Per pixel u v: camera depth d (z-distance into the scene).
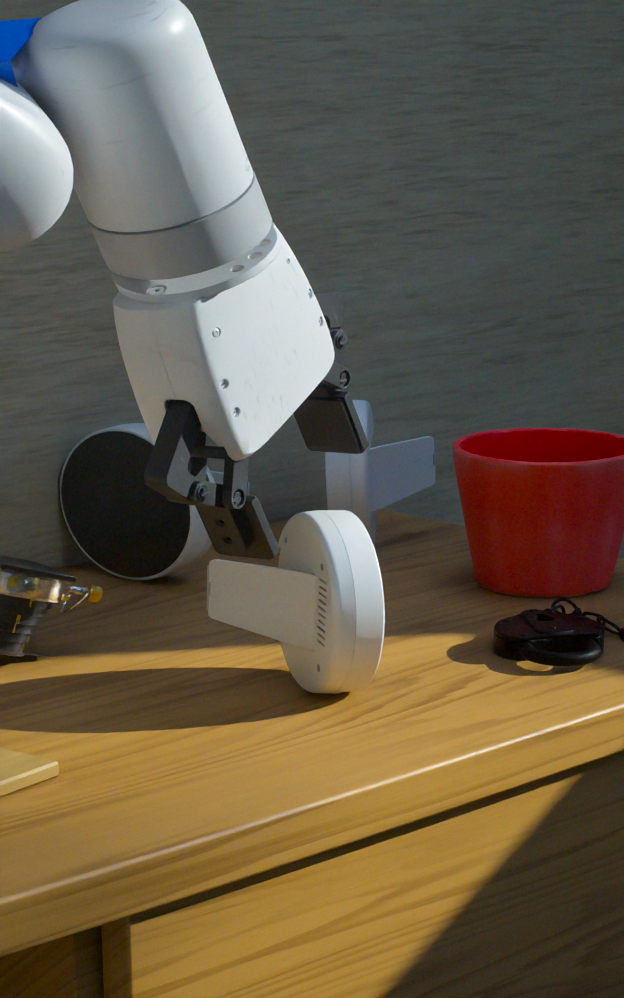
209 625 1.416
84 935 1.092
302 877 1.149
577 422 1.868
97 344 1.532
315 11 1.600
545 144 1.781
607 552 1.476
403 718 1.250
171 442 1.148
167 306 1.125
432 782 1.180
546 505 1.445
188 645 1.376
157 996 1.099
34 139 1.011
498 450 1.530
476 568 1.495
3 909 1.009
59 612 1.440
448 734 1.225
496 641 1.359
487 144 1.739
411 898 1.207
